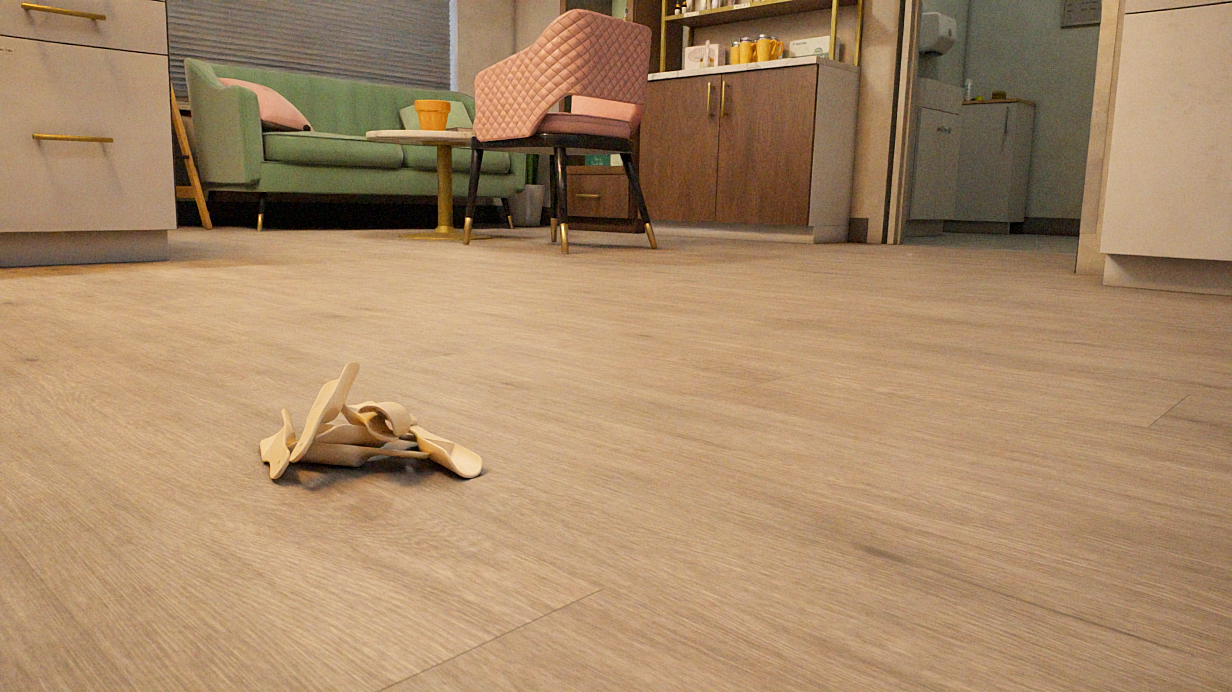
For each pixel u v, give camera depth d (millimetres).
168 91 2055
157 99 2039
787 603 401
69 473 556
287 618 376
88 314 1238
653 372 920
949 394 849
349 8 4688
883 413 766
